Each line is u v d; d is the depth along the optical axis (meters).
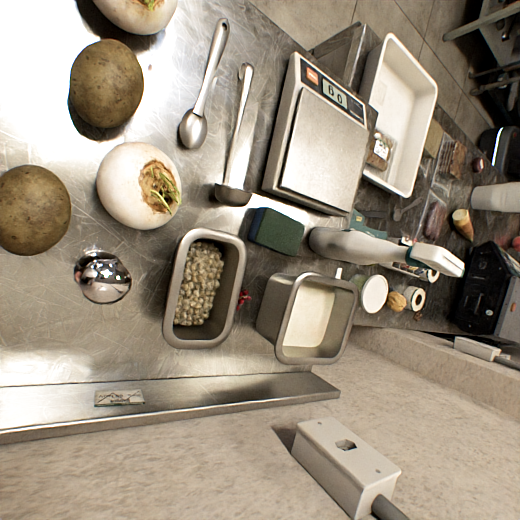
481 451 0.560
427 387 0.869
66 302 0.387
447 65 2.260
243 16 0.453
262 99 0.495
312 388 0.592
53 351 0.389
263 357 0.598
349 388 0.711
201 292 0.469
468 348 1.005
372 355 1.086
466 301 1.361
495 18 1.907
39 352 0.380
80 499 0.275
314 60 0.541
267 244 0.515
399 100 0.936
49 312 0.379
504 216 1.607
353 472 0.338
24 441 0.312
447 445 0.551
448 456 0.513
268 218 0.506
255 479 0.352
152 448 0.361
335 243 0.547
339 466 0.349
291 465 0.392
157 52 0.396
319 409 0.567
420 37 2.022
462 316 1.360
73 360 0.404
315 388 0.595
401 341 1.070
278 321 0.507
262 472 0.366
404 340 1.062
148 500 0.291
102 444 0.347
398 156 0.984
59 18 0.335
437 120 1.081
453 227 1.298
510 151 2.596
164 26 0.363
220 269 0.471
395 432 0.551
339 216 0.611
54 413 0.341
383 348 1.118
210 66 0.431
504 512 0.403
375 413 0.610
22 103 0.330
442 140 1.124
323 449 0.370
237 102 0.472
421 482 0.424
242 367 0.572
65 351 0.397
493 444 0.602
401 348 1.065
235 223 0.508
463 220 1.217
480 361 0.929
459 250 1.371
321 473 0.368
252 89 0.482
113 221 0.402
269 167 0.502
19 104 0.329
